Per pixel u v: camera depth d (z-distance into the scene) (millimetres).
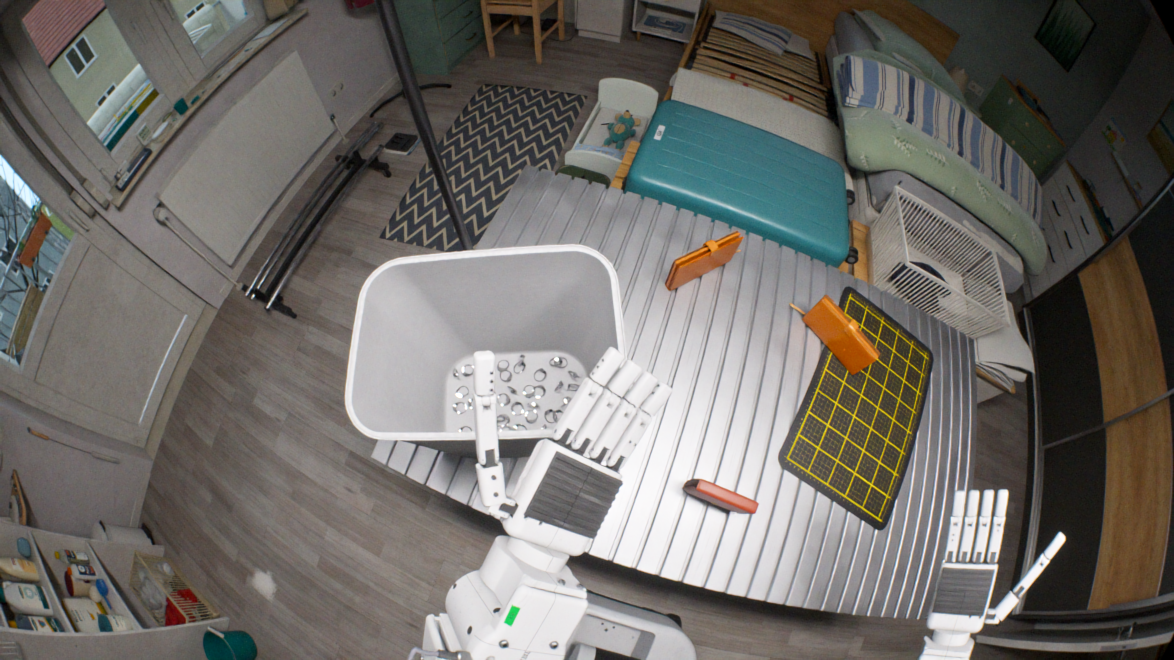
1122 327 669
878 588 537
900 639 1059
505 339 655
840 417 668
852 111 1216
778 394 698
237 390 1504
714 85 1617
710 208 993
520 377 694
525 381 691
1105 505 570
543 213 841
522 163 1963
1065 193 1214
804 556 577
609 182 1616
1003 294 894
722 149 1053
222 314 1658
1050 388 1236
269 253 1794
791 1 1940
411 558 1278
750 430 674
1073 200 1121
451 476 640
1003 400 1452
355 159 1899
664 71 2336
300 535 1281
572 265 474
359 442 1438
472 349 685
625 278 780
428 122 437
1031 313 1512
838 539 583
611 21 2300
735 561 589
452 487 644
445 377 682
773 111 1572
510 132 2063
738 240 715
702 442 668
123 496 1106
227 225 1487
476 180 1922
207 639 899
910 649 1028
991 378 1040
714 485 550
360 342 412
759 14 2153
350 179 1969
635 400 339
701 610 1206
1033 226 915
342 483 1373
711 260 733
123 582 840
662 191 1009
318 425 1458
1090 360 921
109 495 1008
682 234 821
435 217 1835
